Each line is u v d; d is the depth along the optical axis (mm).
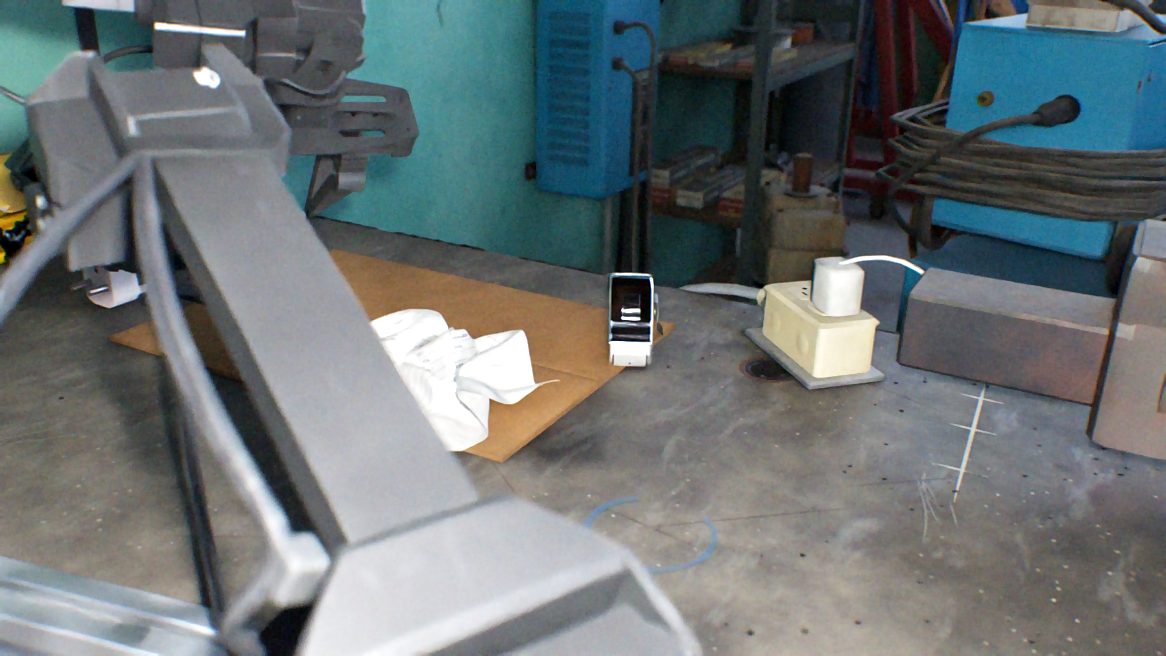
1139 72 1342
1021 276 1556
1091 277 1557
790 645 556
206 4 537
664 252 3371
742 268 2864
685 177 3034
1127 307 661
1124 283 663
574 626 300
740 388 852
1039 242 1490
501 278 1093
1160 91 1418
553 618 287
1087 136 1406
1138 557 637
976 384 866
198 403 287
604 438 768
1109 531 664
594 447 755
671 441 766
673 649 272
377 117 717
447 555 274
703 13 3261
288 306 336
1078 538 656
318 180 753
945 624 574
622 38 2381
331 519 287
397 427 310
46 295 1025
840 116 3482
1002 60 1458
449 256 1158
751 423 795
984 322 724
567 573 281
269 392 312
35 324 955
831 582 609
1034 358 715
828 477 721
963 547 644
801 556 633
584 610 295
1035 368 717
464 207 2316
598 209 2895
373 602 259
